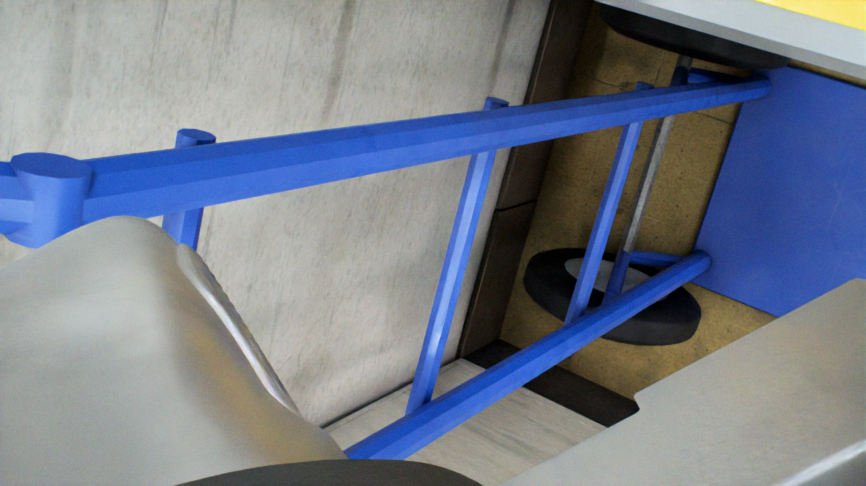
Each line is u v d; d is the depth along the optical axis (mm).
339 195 959
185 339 74
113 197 372
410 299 1158
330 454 70
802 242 1178
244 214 850
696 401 72
